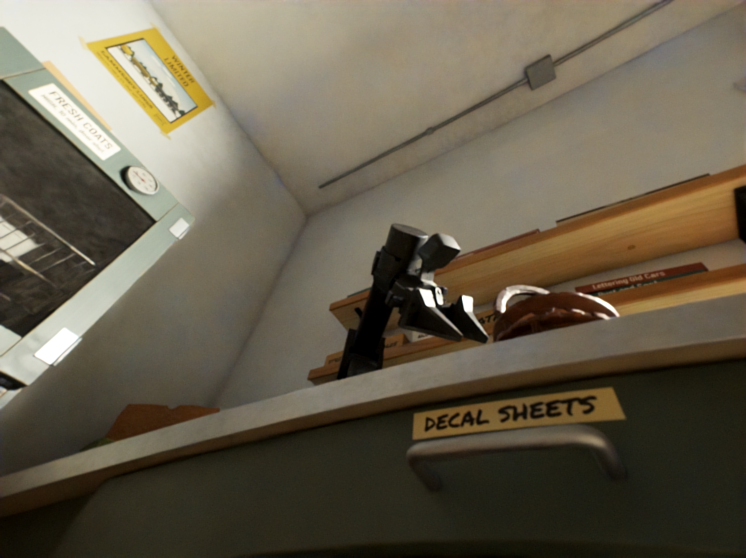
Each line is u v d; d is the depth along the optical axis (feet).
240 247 6.414
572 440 0.663
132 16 6.202
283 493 1.032
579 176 4.691
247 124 7.549
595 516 0.688
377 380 1.074
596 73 6.344
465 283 3.764
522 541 0.713
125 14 6.100
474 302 3.897
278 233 7.453
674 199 3.028
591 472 0.731
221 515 1.090
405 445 0.945
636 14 5.904
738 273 2.360
